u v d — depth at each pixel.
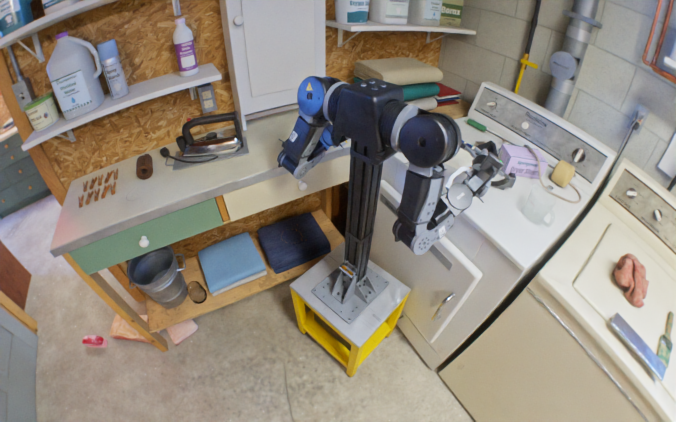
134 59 0.800
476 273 0.744
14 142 1.676
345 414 1.082
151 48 0.812
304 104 0.674
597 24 0.638
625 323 0.421
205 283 1.351
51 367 1.019
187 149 0.939
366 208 0.754
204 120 0.897
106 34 0.688
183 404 1.057
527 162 0.845
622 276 0.496
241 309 1.480
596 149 0.773
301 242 1.460
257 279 1.385
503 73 1.189
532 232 0.689
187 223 0.877
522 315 0.667
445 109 1.333
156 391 1.081
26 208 2.046
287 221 1.574
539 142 0.967
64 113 0.638
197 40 0.886
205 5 0.818
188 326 1.339
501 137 1.047
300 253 1.413
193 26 0.845
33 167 1.930
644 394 0.315
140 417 0.964
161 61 0.861
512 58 1.110
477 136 1.097
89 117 0.663
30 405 0.772
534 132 0.981
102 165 0.947
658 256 0.580
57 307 1.321
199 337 1.334
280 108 1.217
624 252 0.609
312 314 1.320
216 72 0.845
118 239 0.761
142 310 1.414
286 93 1.068
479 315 0.809
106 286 0.880
